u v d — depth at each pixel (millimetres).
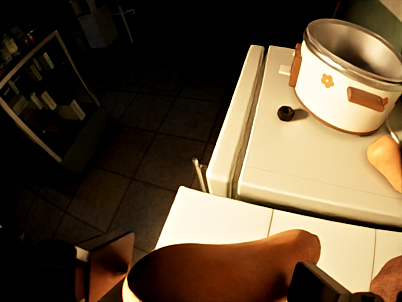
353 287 233
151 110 1675
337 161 357
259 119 434
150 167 1374
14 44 669
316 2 1508
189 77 1859
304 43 347
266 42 2099
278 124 421
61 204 1289
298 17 1519
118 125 1632
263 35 2045
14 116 760
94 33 2222
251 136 413
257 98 492
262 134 412
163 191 1268
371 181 323
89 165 1410
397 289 159
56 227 1194
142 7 2133
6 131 1149
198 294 63
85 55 2537
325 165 357
